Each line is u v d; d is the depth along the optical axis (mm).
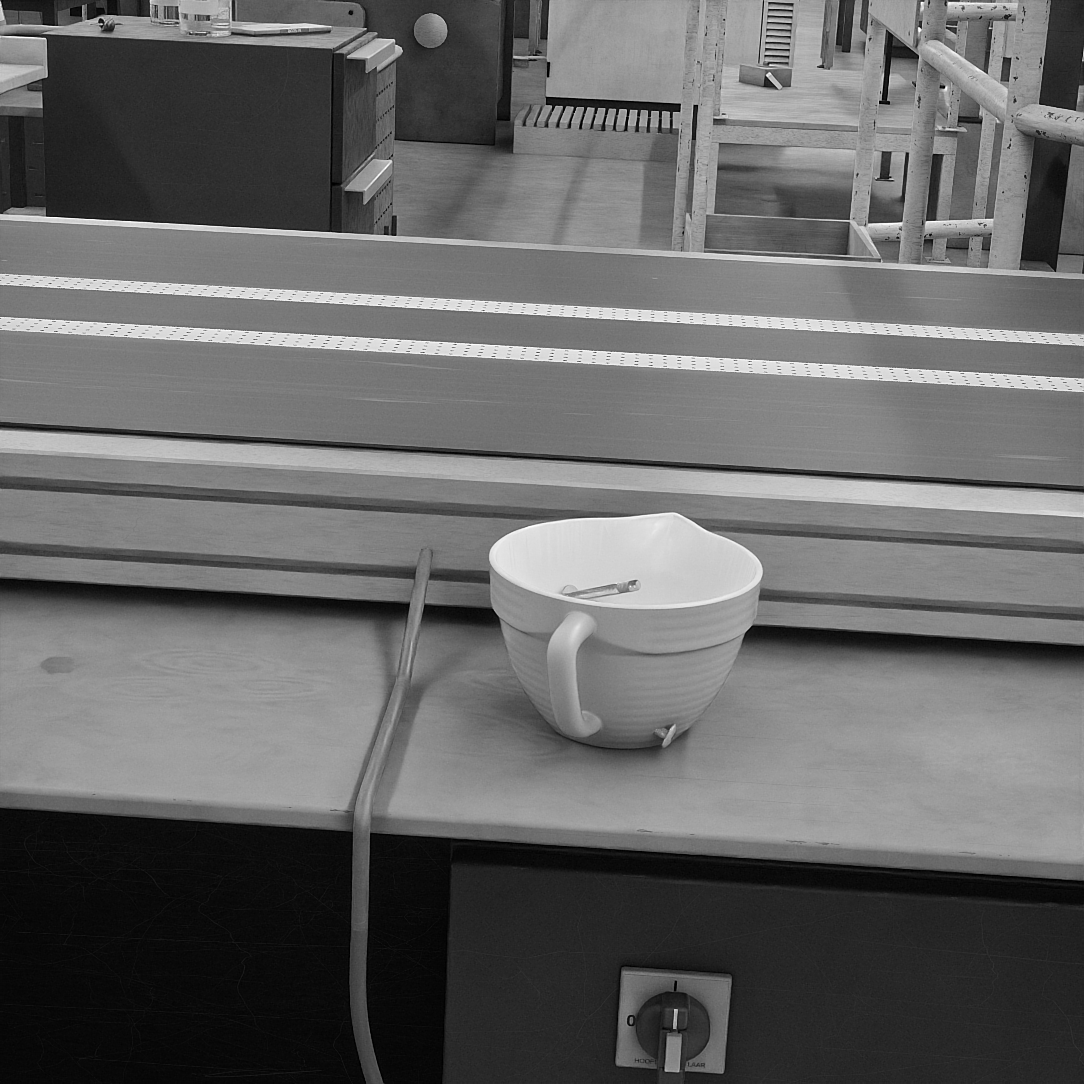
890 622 1201
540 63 13211
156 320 1520
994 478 1223
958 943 1229
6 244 1770
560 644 985
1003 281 1811
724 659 1046
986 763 1066
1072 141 2669
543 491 1189
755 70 8139
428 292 1658
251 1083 1474
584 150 9243
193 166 3313
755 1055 1260
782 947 1236
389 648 1182
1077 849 977
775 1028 1254
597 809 995
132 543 1214
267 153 3299
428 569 1189
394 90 5303
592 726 1033
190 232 1861
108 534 1213
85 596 1240
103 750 1034
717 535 1112
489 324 1557
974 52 7242
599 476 1202
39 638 1172
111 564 1219
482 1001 1260
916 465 1242
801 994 1245
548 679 996
